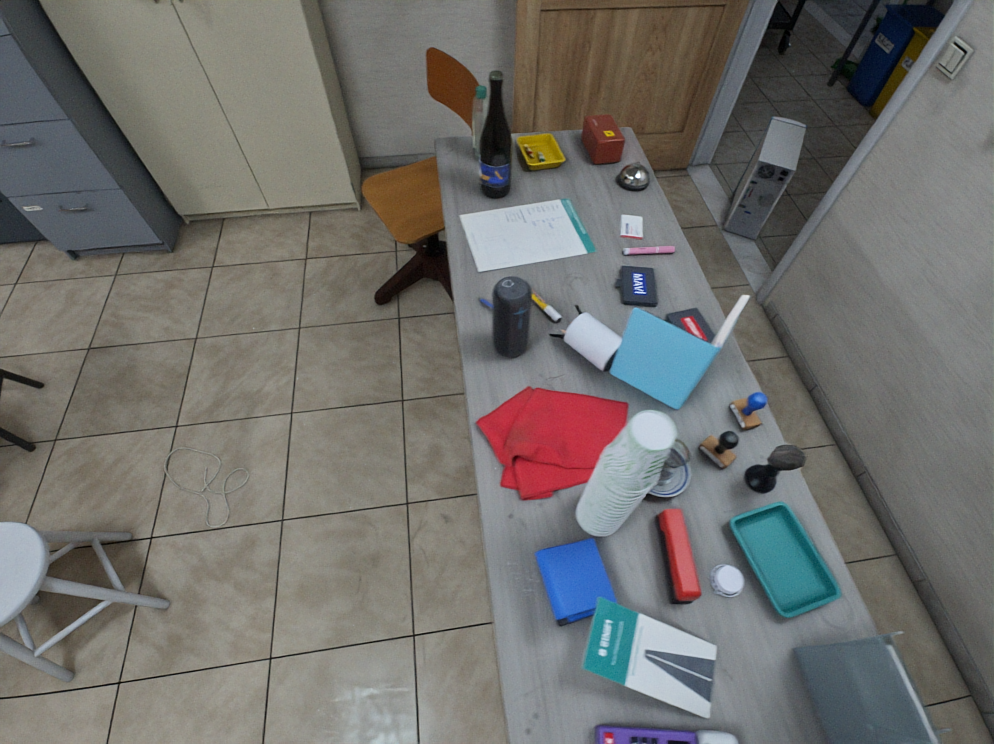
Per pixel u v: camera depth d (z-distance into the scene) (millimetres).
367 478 1860
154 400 2004
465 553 1727
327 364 2125
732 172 2950
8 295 2269
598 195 1307
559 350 1033
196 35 1852
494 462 896
